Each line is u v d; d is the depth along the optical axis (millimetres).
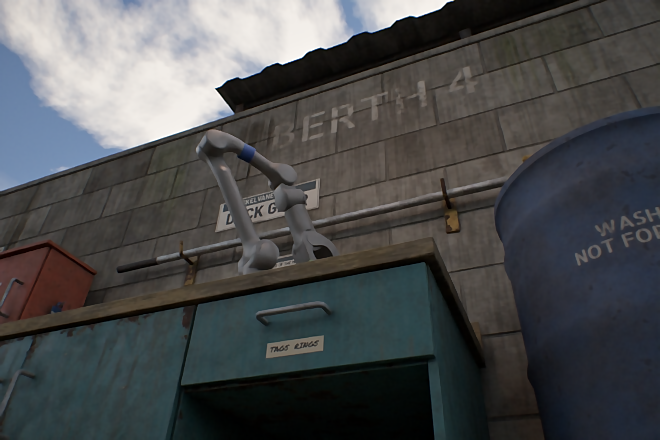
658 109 949
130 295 2175
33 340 1262
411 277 928
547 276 945
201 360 1011
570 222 935
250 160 1419
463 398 1003
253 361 960
